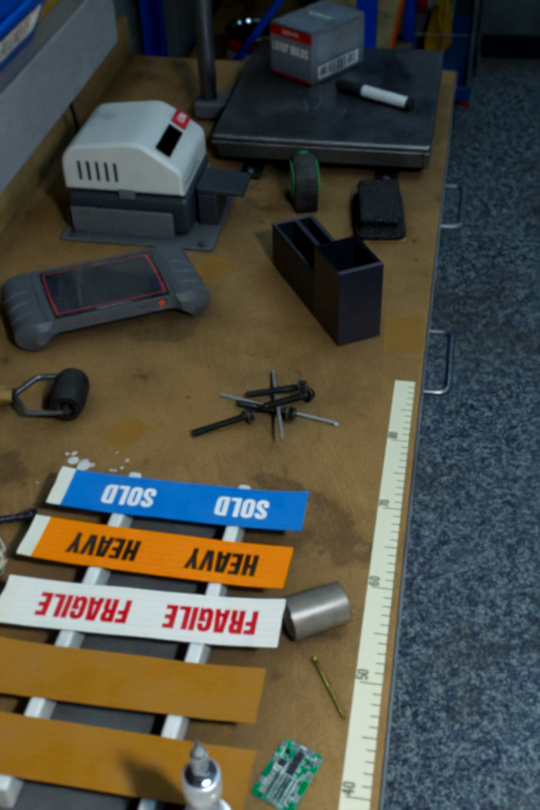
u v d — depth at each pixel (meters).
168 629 0.841
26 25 0.646
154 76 1.803
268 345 1.198
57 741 0.766
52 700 0.812
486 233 3.126
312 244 1.258
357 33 1.653
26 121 0.649
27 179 1.466
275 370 1.161
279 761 0.785
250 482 1.022
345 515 0.986
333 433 1.077
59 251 1.363
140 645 0.865
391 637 0.875
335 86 1.607
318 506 0.995
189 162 1.354
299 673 0.849
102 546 0.913
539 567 2.109
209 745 0.760
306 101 1.586
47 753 0.759
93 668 0.814
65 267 1.265
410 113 1.547
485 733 1.820
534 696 1.877
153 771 0.746
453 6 3.926
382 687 0.838
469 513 2.228
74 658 0.822
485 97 3.875
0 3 0.673
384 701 0.828
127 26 1.843
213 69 1.624
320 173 1.522
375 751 0.794
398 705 1.864
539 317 2.785
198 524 0.971
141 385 1.143
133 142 1.307
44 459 1.052
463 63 3.675
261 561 0.894
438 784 1.748
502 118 3.735
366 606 0.901
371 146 1.476
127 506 0.950
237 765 0.746
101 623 0.847
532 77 4.005
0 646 0.829
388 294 1.275
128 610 0.857
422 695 1.880
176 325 1.231
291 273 1.273
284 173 1.524
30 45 0.682
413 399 1.118
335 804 0.762
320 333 1.214
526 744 1.804
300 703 0.827
